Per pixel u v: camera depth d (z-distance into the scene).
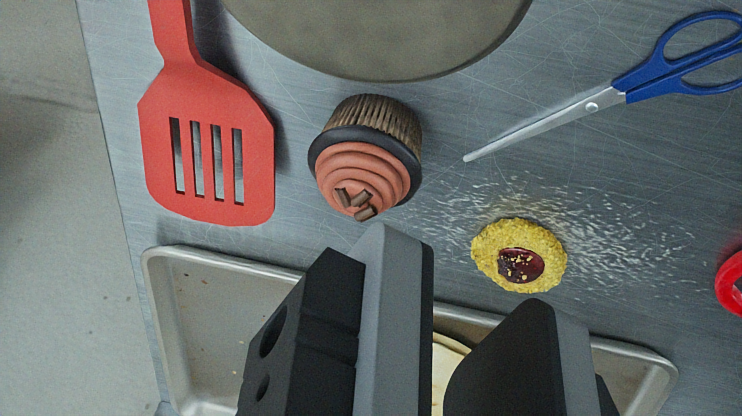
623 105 0.527
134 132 0.637
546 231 0.611
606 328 0.686
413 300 0.107
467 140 0.574
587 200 0.590
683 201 0.573
